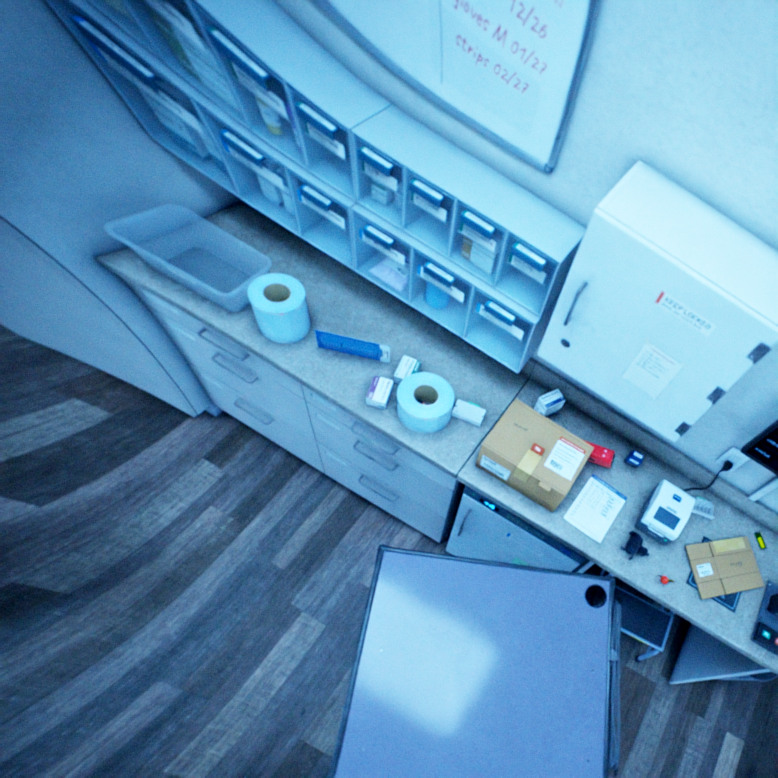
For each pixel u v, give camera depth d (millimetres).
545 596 1448
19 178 1460
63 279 1597
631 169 1130
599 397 1852
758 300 1078
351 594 2253
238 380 1930
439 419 1640
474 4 1069
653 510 1714
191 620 2025
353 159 1298
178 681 1943
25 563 1996
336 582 2253
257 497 2288
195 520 2170
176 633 1996
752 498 1883
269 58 1229
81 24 1370
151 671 1938
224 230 1762
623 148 1153
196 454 2278
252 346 1623
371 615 1288
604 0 975
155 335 1849
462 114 1238
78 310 1757
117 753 1853
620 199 1071
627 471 1882
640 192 1104
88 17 1374
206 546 2143
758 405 1559
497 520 1841
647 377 1317
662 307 1136
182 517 2160
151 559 2070
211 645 2011
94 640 1942
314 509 2348
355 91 1288
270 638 2082
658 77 1016
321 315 1746
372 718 1197
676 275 1061
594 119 1130
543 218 1315
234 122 1384
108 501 2116
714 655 2283
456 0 1081
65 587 1985
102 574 2017
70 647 1926
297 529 2289
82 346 2053
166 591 2040
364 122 1256
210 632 2027
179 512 2164
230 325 1628
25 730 1849
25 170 1460
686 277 1054
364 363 1725
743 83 966
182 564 2091
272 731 1960
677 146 1099
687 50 967
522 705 1314
